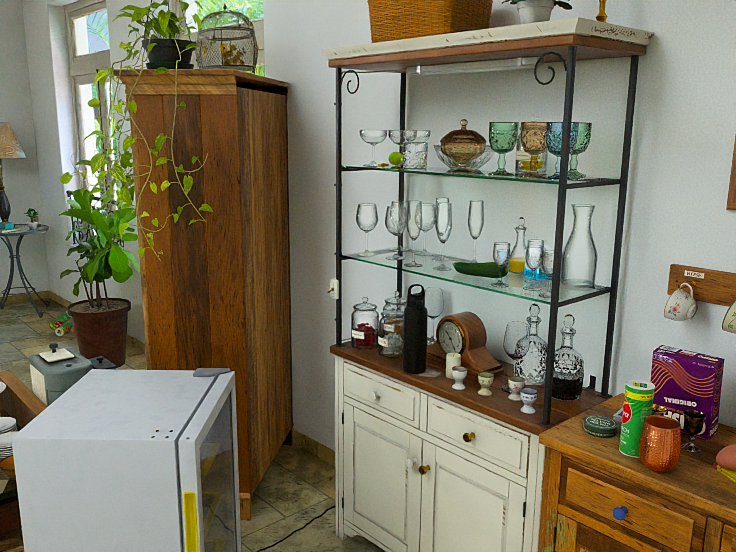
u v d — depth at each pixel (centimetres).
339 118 234.3
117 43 446.8
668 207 188.3
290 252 330.2
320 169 303.3
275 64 317.7
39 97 582.1
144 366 458.8
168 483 166.8
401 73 251.3
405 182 264.2
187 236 257.7
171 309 265.3
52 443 164.9
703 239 182.4
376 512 248.3
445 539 222.5
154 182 254.9
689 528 150.9
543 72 211.8
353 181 287.4
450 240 250.8
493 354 243.0
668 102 184.3
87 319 437.2
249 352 270.2
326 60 289.5
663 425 160.6
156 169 253.7
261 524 278.0
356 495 256.2
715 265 181.0
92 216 379.9
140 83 246.3
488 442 201.6
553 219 216.5
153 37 262.8
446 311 257.4
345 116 285.4
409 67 224.9
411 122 257.3
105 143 523.7
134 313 490.2
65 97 556.7
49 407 182.7
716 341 183.6
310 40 295.7
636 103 191.0
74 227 575.0
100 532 170.1
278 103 296.7
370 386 239.8
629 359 203.6
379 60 211.7
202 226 255.9
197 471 167.1
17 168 601.6
